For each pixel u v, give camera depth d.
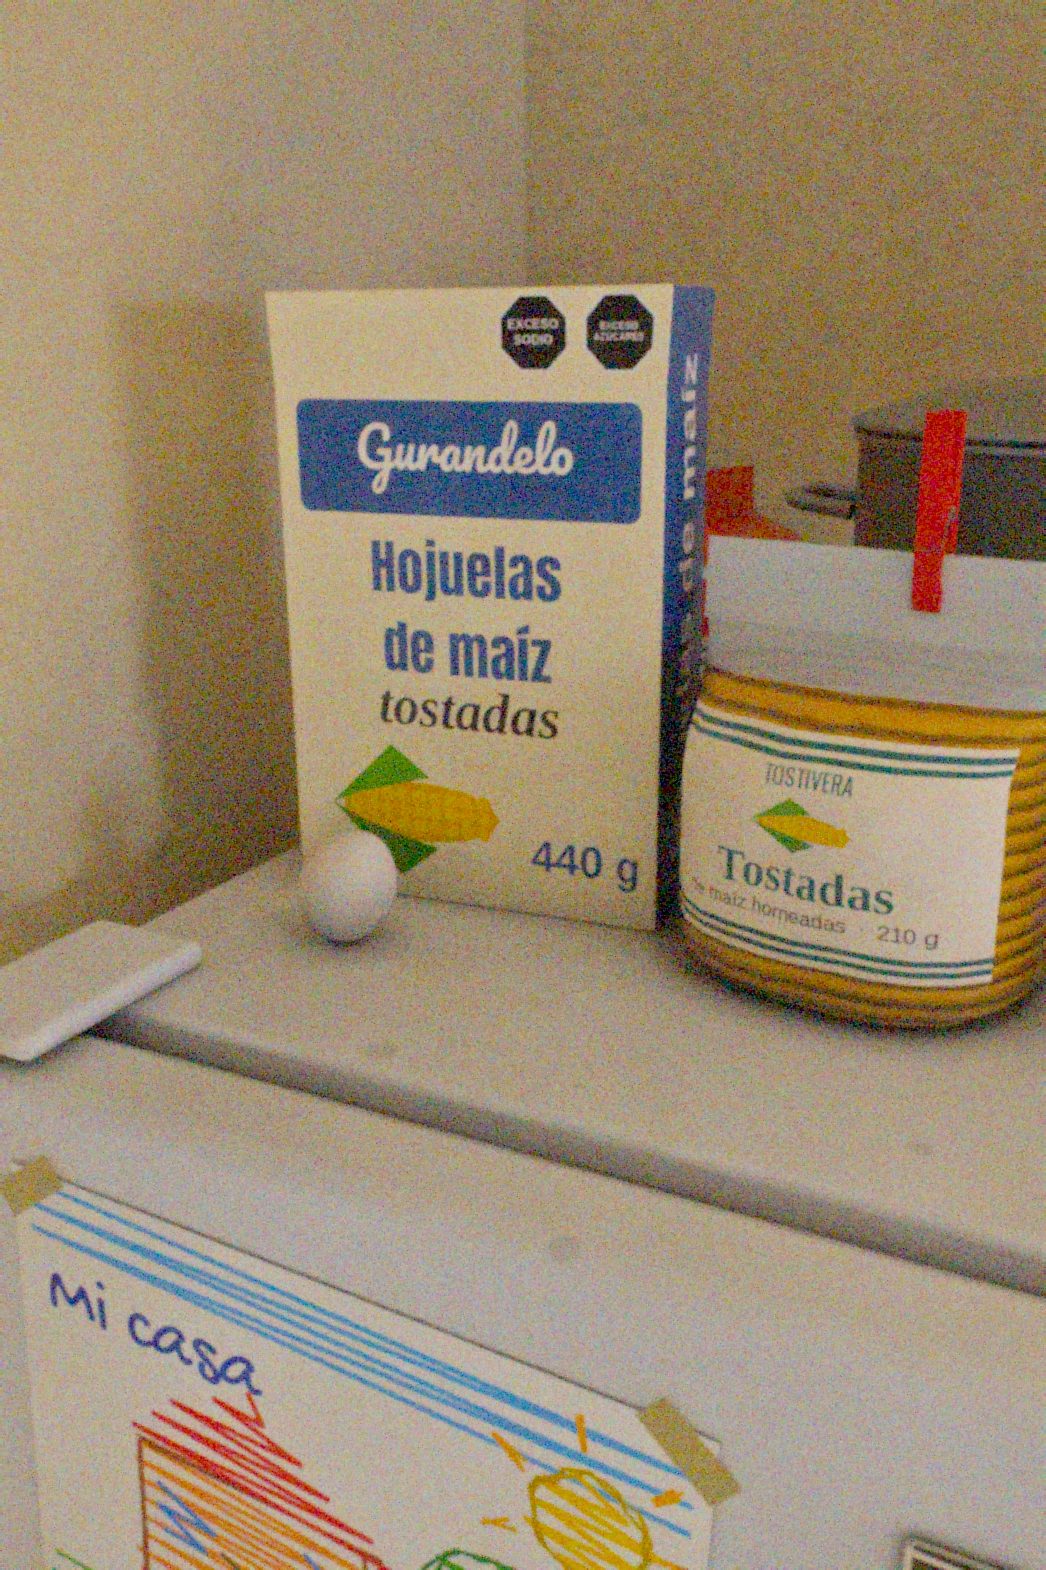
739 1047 0.553
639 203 1.025
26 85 0.656
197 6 0.744
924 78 0.920
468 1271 0.456
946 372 0.961
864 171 0.951
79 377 0.706
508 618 0.640
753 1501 0.428
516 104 1.034
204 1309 0.518
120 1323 0.542
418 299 0.614
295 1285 0.493
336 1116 0.515
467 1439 0.474
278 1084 0.563
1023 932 0.549
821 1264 0.432
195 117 0.753
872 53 0.930
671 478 0.603
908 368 0.971
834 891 0.544
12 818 0.705
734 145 0.985
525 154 1.054
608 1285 0.434
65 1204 0.538
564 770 0.651
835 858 0.539
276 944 0.648
